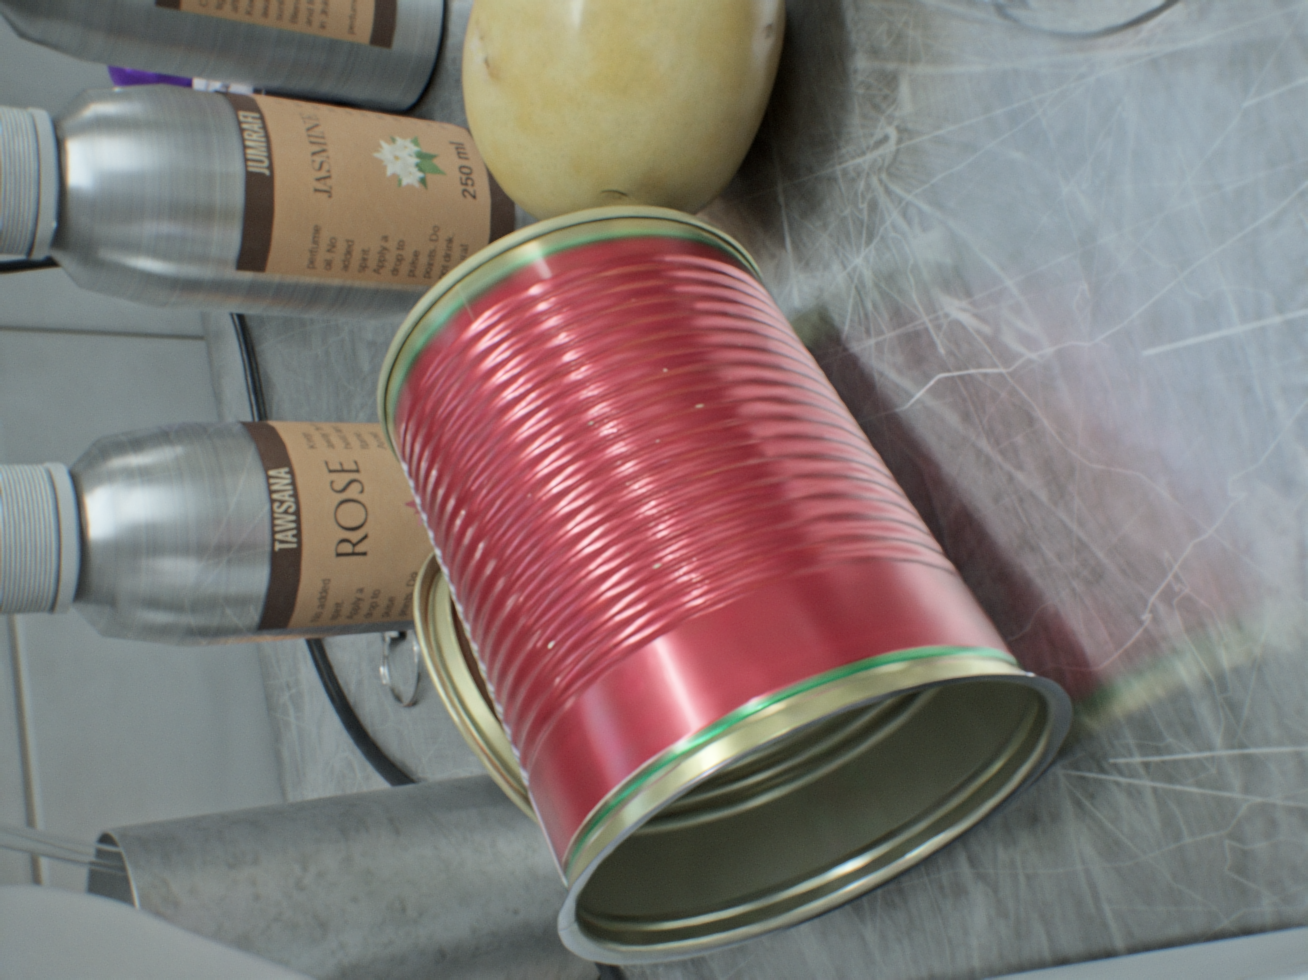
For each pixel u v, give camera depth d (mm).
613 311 233
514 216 356
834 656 189
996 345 242
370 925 316
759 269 299
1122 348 220
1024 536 238
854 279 273
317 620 323
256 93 474
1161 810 216
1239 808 204
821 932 286
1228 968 158
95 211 305
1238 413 203
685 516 205
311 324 539
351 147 334
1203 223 207
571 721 202
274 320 577
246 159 317
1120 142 219
